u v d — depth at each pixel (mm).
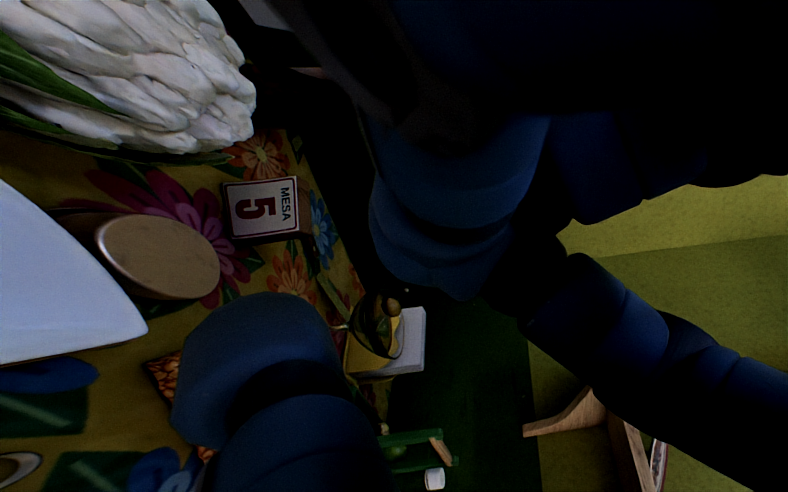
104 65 287
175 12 310
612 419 855
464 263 74
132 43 288
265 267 517
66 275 301
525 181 54
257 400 60
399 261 75
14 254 296
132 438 359
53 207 353
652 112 65
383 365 712
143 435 363
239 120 339
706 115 65
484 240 69
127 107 297
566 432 956
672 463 896
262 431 53
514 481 877
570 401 1015
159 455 371
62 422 336
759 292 1271
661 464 860
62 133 306
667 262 1388
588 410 916
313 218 664
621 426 751
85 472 344
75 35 280
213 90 314
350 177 1098
